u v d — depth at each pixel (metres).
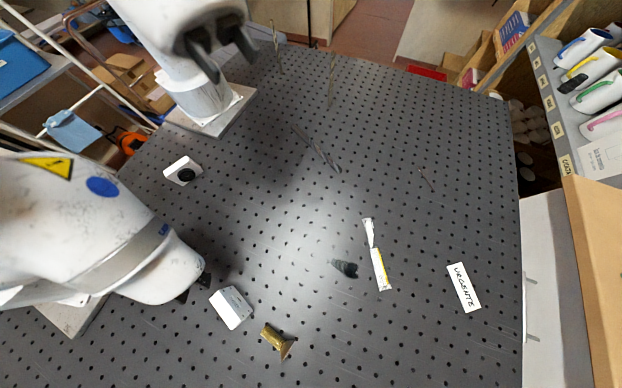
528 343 0.269
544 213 0.321
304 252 0.265
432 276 0.250
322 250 0.267
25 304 0.175
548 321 0.256
